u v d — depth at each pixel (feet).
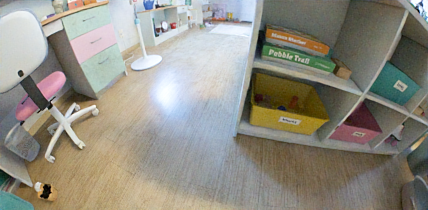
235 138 2.260
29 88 0.717
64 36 1.517
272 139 2.238
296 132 2.022
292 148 2.106
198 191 1.590
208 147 2.113
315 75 1.222
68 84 2.800
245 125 2.155
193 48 5.446
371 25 0.835
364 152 1.872
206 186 1.649
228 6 12.749
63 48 1.774
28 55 0.586
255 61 1.320
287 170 1.813
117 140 2.045
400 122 1.043
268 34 1.294
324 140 1.817
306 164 1.862
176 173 1.756
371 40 0.886
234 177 1.759
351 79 1.310
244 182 1.703
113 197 1.328
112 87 3.261
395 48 1.098
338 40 1.592
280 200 1.481
